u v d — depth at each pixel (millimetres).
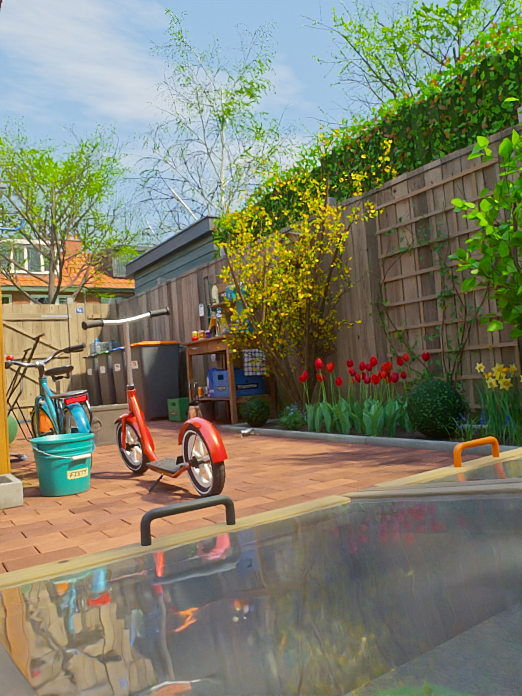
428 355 3681
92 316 8863
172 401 6299
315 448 3274
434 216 3686
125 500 2197
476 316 3434
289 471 2576
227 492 2211
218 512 1890
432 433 3084
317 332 4320
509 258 2551
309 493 2076
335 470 2514
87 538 1677
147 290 7969
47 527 1843
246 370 5077
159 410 6656
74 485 2385
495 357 3357
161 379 6686
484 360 3422
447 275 3631
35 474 3044
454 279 3528
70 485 2375
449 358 3557
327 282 4237
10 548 1620
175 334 7219
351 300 4412
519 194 2426
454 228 3557
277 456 3066
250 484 2339
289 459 2927
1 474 2489
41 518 1983
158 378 6665
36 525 1884
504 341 3302
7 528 1866
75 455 2381
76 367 8678
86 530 1774
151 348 6629
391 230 3950
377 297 4172
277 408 5329
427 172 3733
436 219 3687
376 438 3206
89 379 8399
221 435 4417
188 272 6835
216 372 5311
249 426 4719
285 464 2779
